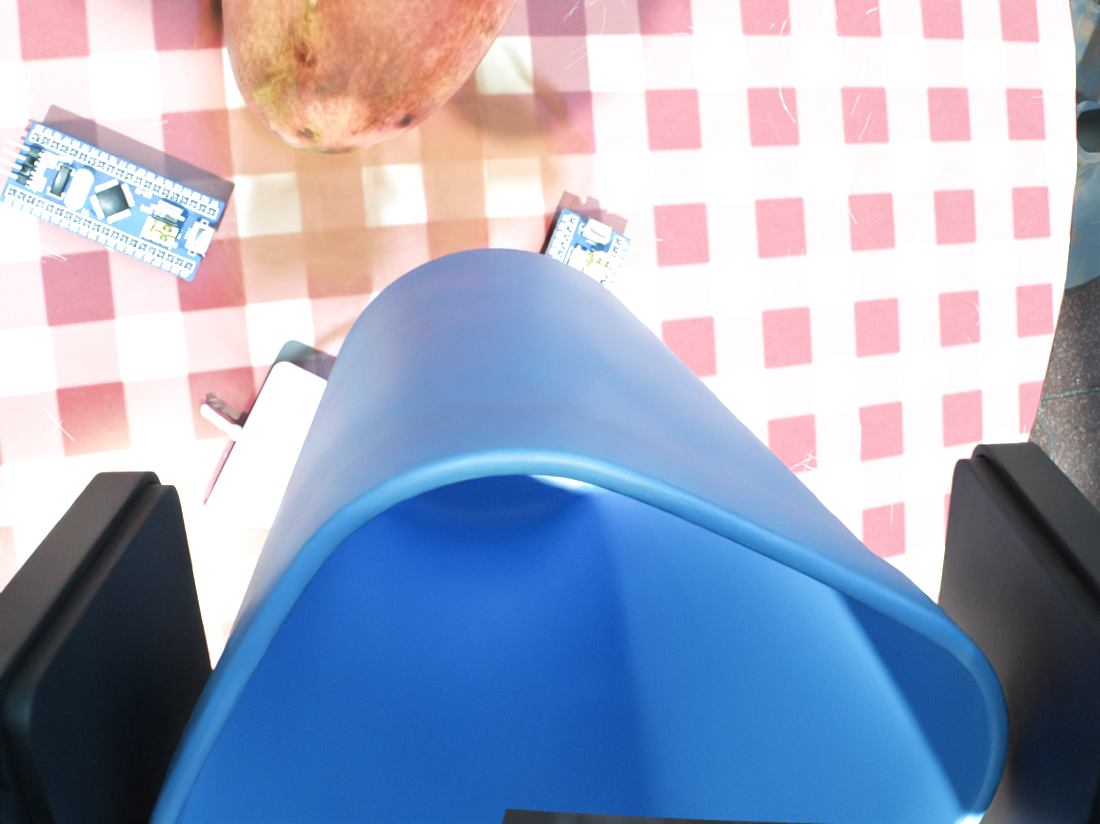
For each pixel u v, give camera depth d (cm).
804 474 37.9
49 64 29.0
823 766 11.6
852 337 37.9
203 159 30.6
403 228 32.7
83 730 8.5
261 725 12.3
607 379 10.7
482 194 33.2
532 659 16.4
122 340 30.5
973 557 10.3
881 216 37.8
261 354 31.8
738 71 35.5
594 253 32.9
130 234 29.2
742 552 14.4
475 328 11.8
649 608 16.0
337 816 12.4
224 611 32.2
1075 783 8.0
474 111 32.9
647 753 14.2
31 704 7.6
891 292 38.3
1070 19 39.7
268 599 8.1
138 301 30.5
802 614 12.8
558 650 16.4
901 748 10.6
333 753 13.1
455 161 32.9
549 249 33.0
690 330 36.0
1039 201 40.0
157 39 29.8
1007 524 9.4
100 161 28.8
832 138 36.9
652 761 14.1
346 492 8.1
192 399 31.3
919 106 37.9
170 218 29.2
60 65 29.1
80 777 8.4
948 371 39.4
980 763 9.4
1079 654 8.0
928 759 10.2
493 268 15.1
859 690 11.5
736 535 8.2
